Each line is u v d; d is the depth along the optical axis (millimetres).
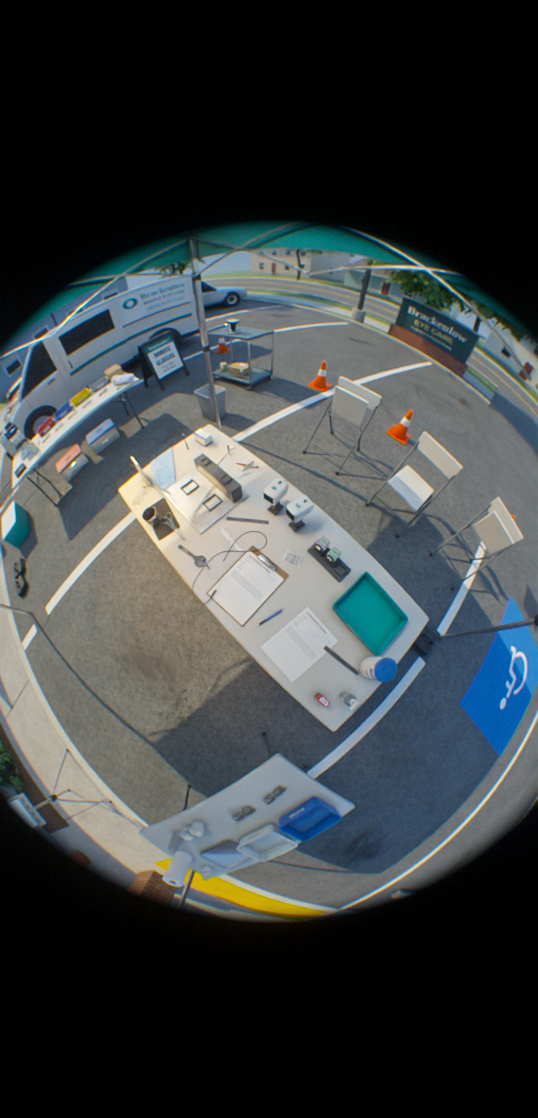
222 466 1348
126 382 1709
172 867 472
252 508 1268
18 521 1769
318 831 694
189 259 460
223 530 1227
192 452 1382
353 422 1903
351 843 1160
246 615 1110
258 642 1080
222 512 1245
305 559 1196
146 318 2060
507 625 1010
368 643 1083
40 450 1497
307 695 1015
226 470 1339
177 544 1203
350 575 1179
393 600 1096
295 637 1088
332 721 977
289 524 1231
